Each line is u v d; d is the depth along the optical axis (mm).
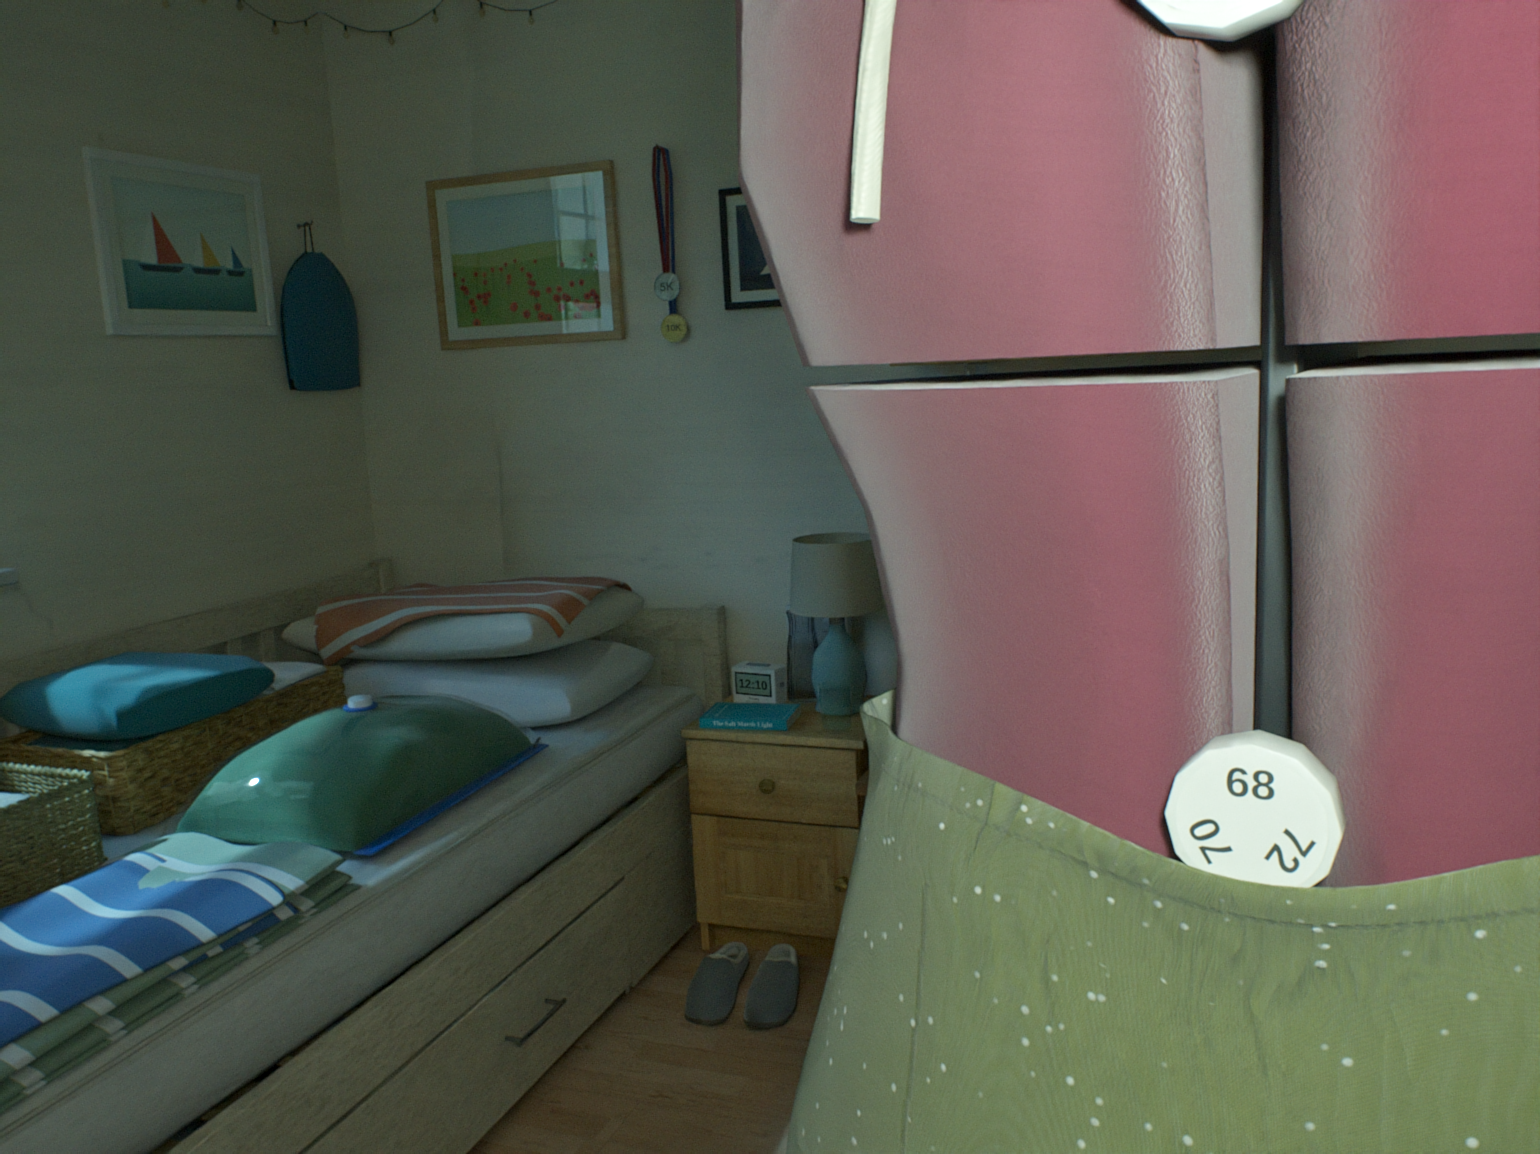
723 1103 2155
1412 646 253
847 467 356
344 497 3160
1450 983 260
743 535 2896
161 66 2613
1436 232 214
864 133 251
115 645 2465
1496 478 233
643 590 3016
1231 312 251
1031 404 265
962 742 330
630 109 2810
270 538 2924
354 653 2683
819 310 311
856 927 378
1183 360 2488
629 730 2607
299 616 2941
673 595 2989
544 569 3105
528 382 3027
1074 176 235
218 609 2710
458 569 3197
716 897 2669
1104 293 245
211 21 2736
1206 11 197
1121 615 281
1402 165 210
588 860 2354
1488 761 256
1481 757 256
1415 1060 265
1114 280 242
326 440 3095
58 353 2398
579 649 2787
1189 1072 285
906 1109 340
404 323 3123
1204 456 251
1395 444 235
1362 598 254
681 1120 2113
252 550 2872
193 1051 1507
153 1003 1496
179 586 2678
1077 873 295
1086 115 228
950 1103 327
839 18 268
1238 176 252
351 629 2656
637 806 2557
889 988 353
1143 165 227
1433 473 236
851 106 262
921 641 341
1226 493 254
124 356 2538
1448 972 259
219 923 1622
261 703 2384
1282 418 277
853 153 253
